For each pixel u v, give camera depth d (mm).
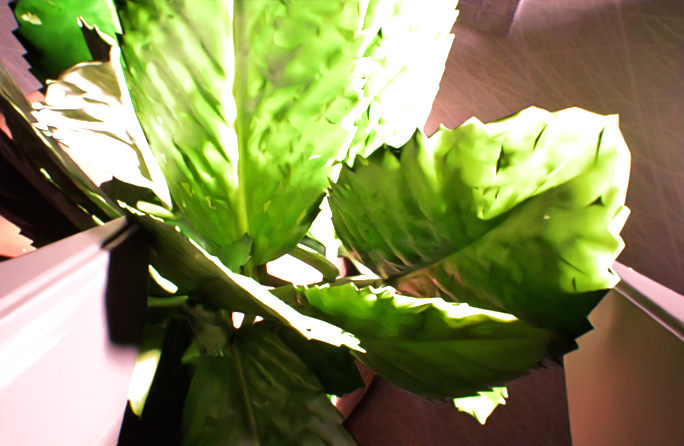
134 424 134
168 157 119
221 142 115
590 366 99
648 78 243
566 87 251
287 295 129
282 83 109
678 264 247
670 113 242
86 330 88
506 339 99
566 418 265
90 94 99
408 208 104
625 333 90
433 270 115
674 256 247
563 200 93
